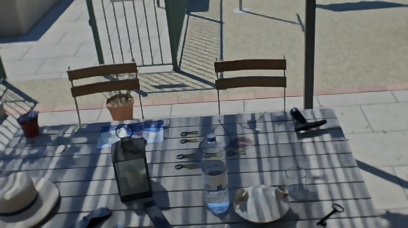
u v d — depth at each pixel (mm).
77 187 1989
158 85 4468
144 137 2277
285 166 1990
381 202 2834
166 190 1921
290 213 1743
